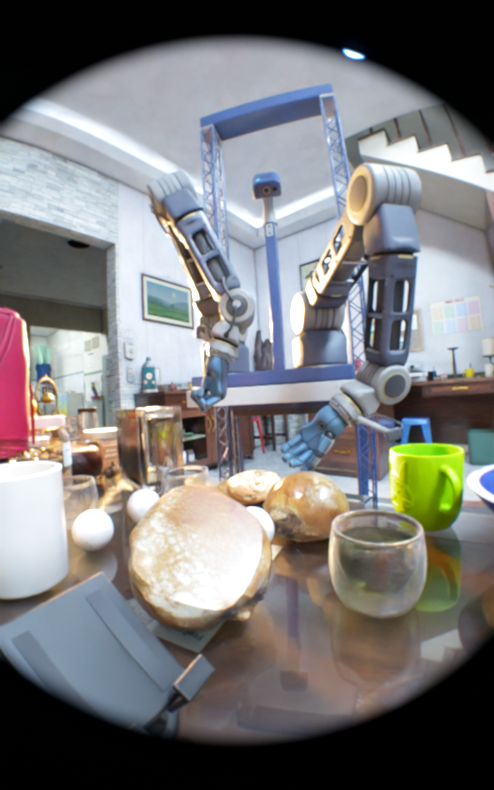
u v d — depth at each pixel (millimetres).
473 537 301
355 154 3477
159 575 186
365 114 2332
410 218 457
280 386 762
